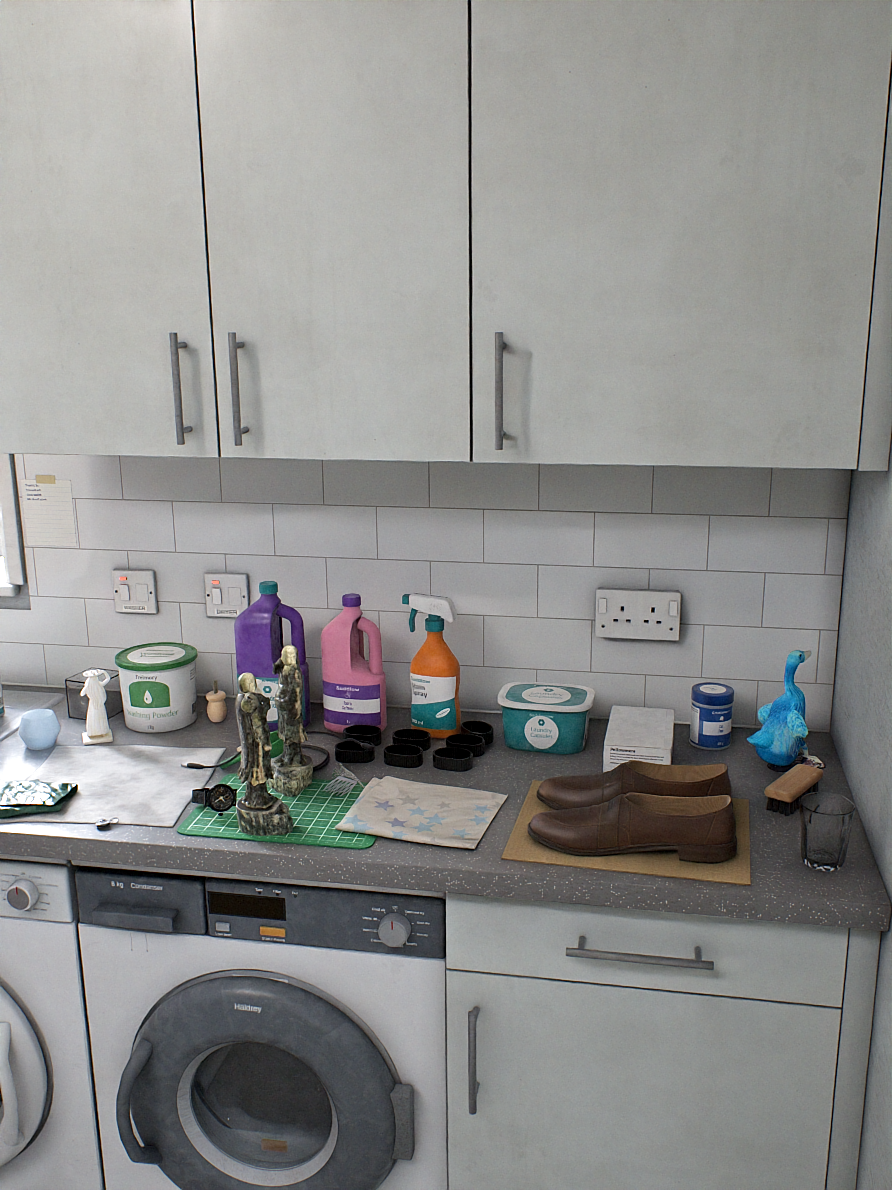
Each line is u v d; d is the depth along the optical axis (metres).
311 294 1.704
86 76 1.682
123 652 2.124
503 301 1.656
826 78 1.506
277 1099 2.148
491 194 1.621
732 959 1.584
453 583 2.118
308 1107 2.145
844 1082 1.606
